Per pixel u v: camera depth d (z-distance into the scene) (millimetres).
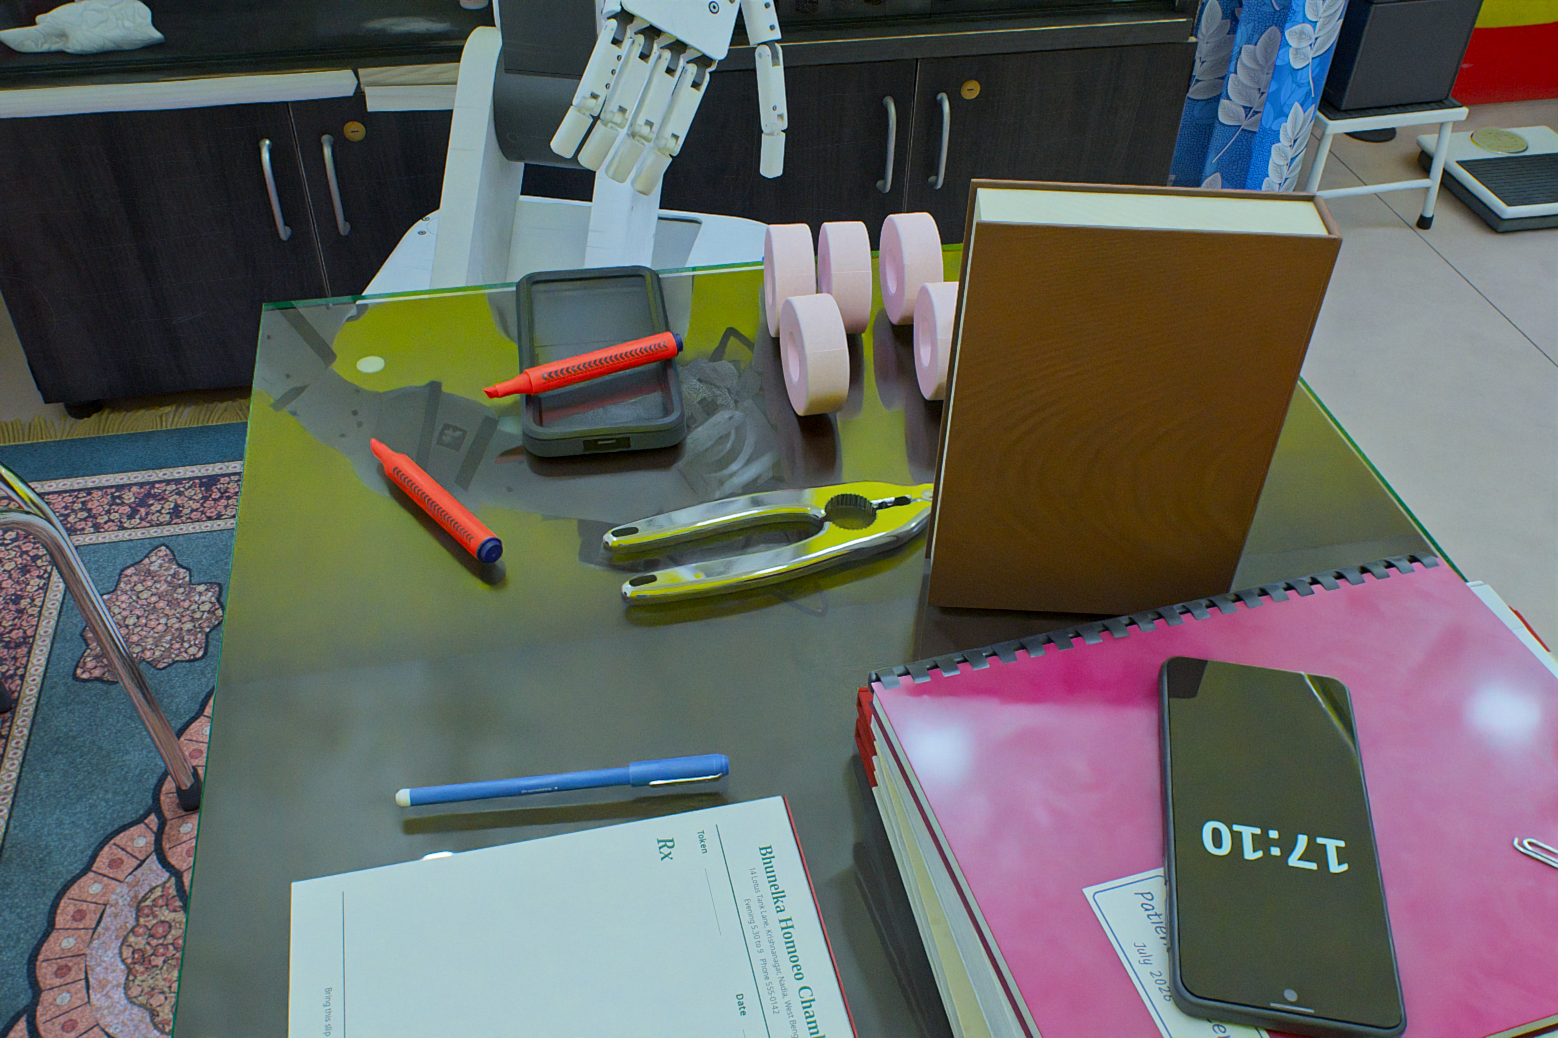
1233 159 2342
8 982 1386
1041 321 611
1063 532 690
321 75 1783
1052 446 655
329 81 1790
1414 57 2357
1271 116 2190
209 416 2074
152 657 1711
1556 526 1957
